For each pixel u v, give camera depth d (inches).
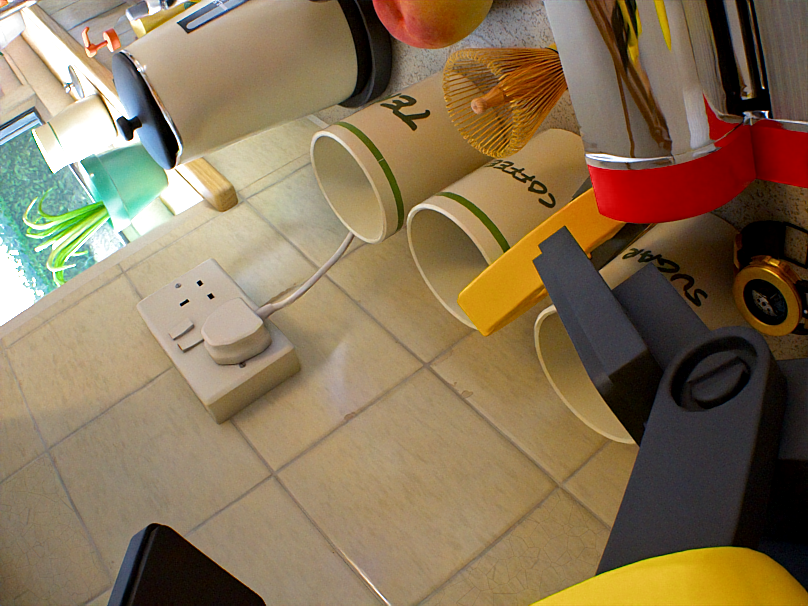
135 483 20.69
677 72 7.61
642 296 3.58
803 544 2.58
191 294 24.17
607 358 2.87
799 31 7.11
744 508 2.01
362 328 24.11
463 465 20.30
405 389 22.28
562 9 7.83
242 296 23.86
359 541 18.98
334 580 18.25
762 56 8.31
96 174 31.82
